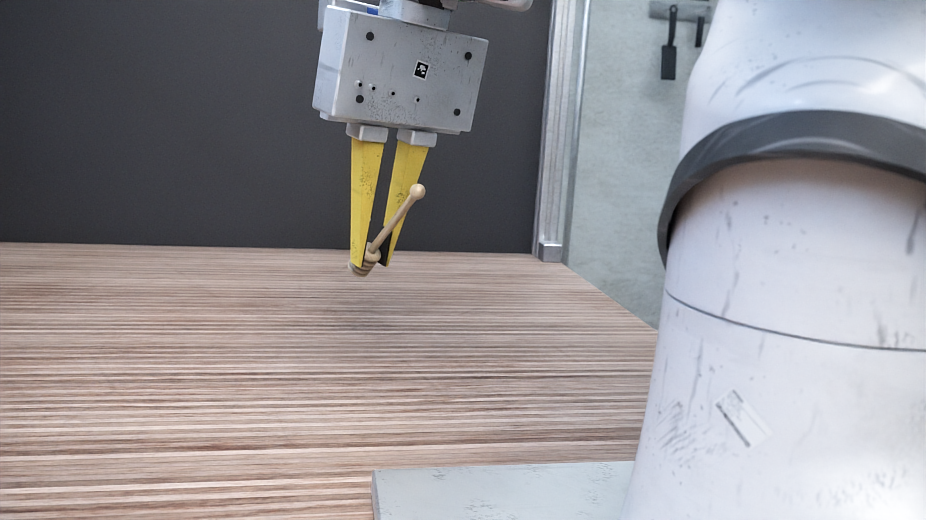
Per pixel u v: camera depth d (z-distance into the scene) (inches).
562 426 21.03
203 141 40.59
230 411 20.68
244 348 25.77
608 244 111.93
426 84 23.33
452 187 43.59
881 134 8.27
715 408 10.00
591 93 106.61
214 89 40.15
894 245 8.70
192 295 31.89
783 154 8.61
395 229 24.97
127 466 17.39
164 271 35.68
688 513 10.36
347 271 37.95
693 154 9.87
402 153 24.45
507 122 43.39
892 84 8.55
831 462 9.25
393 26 21.92
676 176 10.25
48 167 39.46
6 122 38.66
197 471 17.35
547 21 42.61
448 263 41.27
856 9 9.63
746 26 10.62
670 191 10.25
